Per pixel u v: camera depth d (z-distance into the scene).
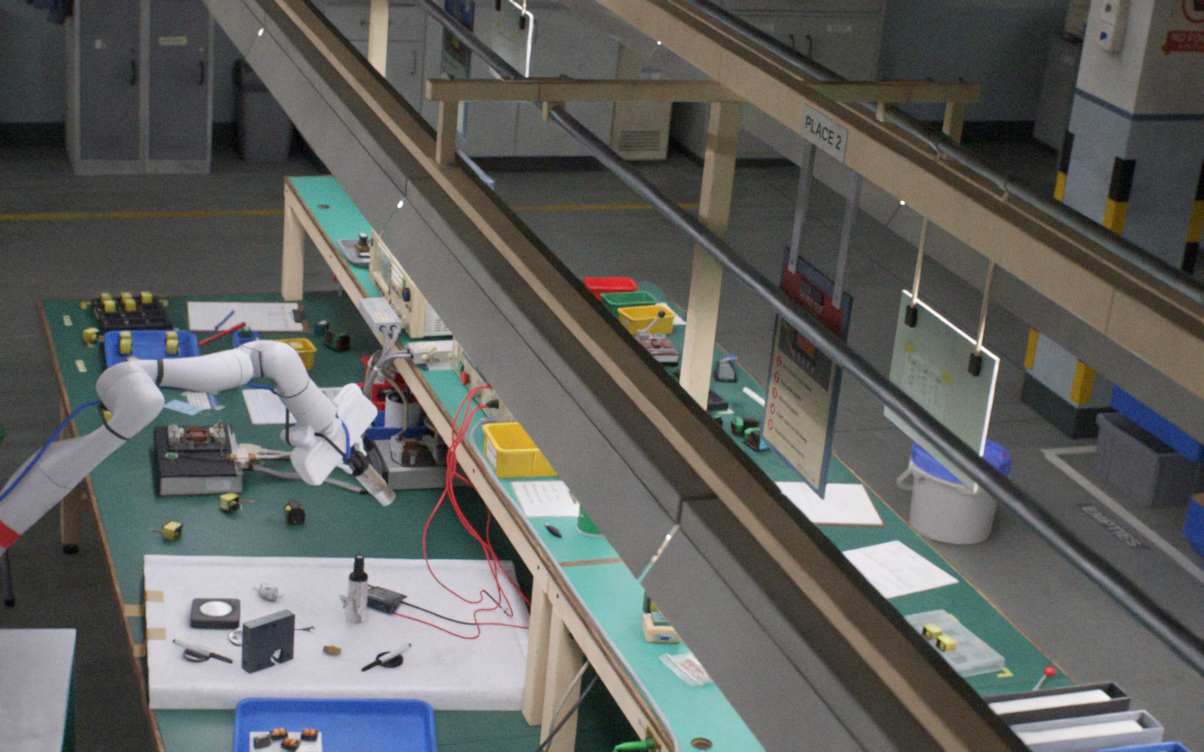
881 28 10.285
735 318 8.211
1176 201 7.092
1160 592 6.241
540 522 3.792
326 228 5.299
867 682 1.888
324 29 4.110
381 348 5.502
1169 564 6.431
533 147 9.817
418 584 4.197
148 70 9.143
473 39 3.698
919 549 4.638
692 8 4.641
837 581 2.027
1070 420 7.330
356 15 9.290
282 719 3.728
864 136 2.908
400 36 9.394
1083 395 7.267
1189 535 6.508
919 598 4.410
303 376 3.900
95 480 4.592
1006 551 6.414
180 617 3.983
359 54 4.028
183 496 4.556
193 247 8.432
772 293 2.531
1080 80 7.181
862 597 1.999
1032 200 3.074
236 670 3.816
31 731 3.692
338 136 3.657
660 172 10.110
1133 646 5.898
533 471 3.968
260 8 4.355
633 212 9.440
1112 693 2.769
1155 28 6.800
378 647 3.941
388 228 3.278
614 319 2.739
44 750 3.639
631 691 3.258
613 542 2.327
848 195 2.996
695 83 3.363
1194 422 2.806
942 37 10.934
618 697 3.325
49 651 3.957
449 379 4.408
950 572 4.542
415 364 4.470
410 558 4.374
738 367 5.607
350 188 3.493
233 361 3.790
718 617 2.103
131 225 8.625
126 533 4.365
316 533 4.444
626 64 10.000
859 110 3.872
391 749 3.667
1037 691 2.728
